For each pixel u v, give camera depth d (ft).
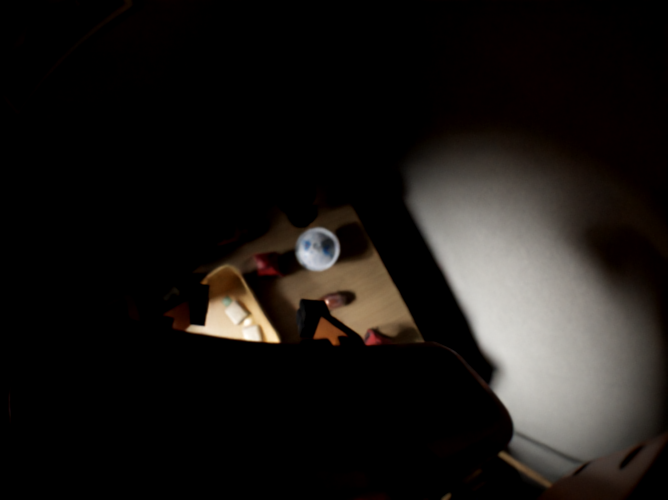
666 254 0.433
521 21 0.667
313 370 0.270
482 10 0.803
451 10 0.966
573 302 1.105
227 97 2.711
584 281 0.992
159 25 1.267
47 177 1.427
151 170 2.948
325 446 0.185
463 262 2.227
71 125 1.330
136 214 2.929
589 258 0.926
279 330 1.868
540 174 1.082
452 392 0.293
